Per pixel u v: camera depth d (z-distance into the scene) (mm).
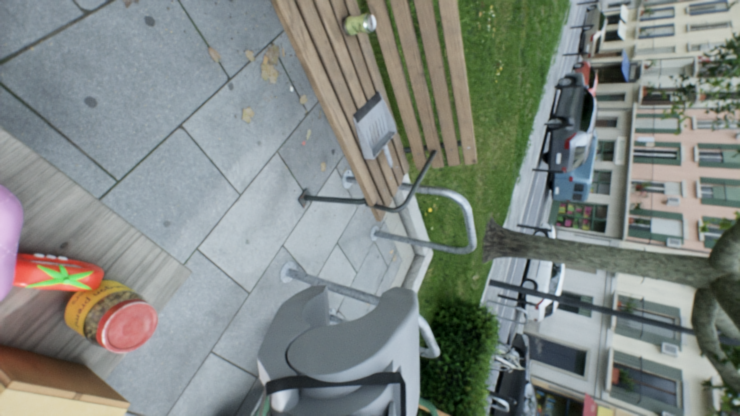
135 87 1169
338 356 172
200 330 1519
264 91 1625
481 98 4299
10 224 311
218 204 1505
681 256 4542
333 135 2110
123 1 1105
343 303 2488
